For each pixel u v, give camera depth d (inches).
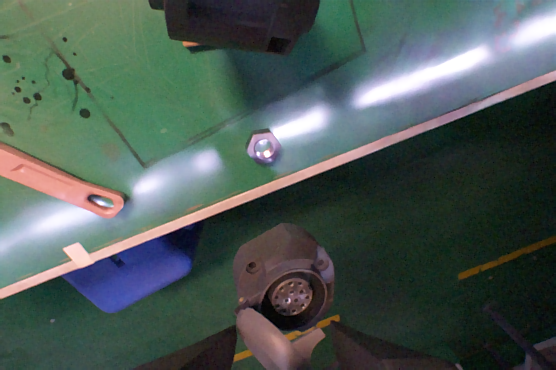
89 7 9.42
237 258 9.07
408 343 72.14
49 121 10.59
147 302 54.04
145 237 13.12
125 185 12.01
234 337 7.24
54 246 12.61
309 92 11.67
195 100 11.10
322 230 53.74
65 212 12.07
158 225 13.00
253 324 6.60
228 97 11.25
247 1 5.21
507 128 51.14
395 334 69.84
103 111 10.74
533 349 61.00
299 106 11.83
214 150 12.01
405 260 60.30
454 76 12.37
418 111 12.77
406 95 12.38
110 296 30.41
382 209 53.98
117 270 29.29
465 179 54.23
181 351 5.55
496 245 62.85
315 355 68.23
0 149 10.07
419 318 68.82
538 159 55.07
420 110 12.76
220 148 12.02
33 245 12.44
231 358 6.84
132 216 12.62
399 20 11.10
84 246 12.84
